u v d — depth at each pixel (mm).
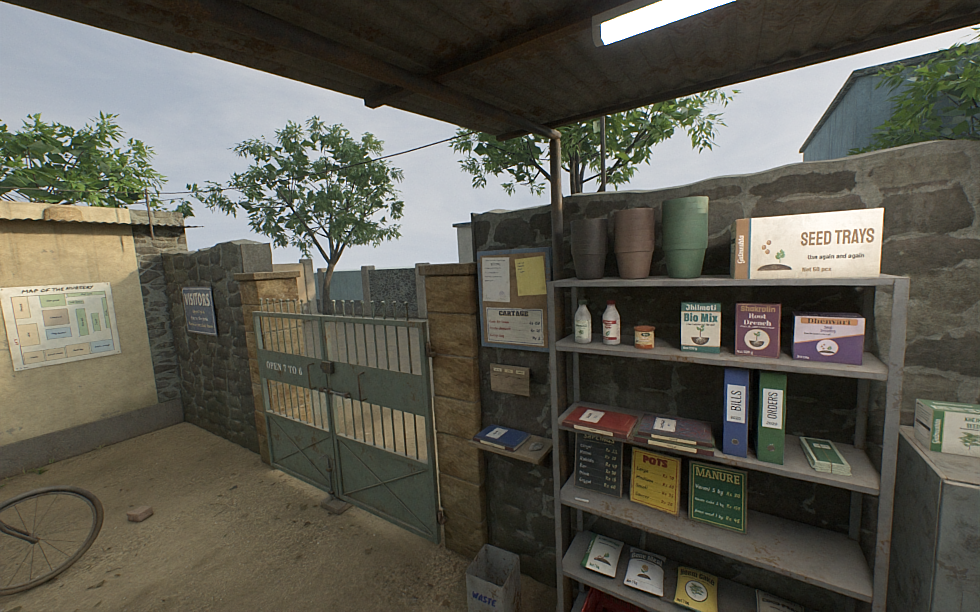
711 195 1574
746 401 1312
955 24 1065
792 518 1556
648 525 1526
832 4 958
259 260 3848
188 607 2235
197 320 4414
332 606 2195
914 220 1267
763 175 1468
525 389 2098
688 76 1368
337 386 2919
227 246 3864
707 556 1744
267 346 3601
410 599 2218
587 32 970
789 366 1212
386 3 764
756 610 1521
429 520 2569
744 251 1250
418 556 2538
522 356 2147
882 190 1304
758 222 1222
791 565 1302
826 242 1147
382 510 2833
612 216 1799
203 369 4557
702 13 933
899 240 1302
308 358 3086
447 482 2492
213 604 2247
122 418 4530
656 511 1607
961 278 1230
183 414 5051
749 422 1597
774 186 1456
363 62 851
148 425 4734
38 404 3988
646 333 1491
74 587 2419
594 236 1581
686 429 1490
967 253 1217
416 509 2626
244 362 3980
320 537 2766
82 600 2318
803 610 1481
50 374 4055
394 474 2708
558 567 1767
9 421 3829
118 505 3272
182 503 3260
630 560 1752
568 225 1908
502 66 1096
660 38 1041
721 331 1619
